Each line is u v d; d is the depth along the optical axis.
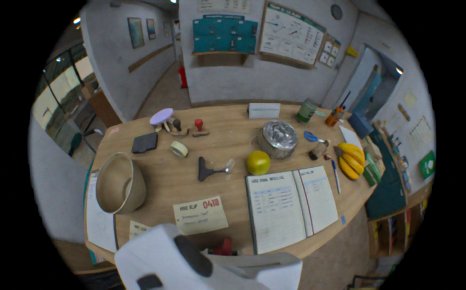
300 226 0.221
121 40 0.730
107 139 0.343
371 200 0.782
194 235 0.214
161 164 0.313
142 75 1.731
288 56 1.318
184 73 1.519
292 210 0.248
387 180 0.543
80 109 1.085
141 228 0.195
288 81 1.749
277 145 0.308
